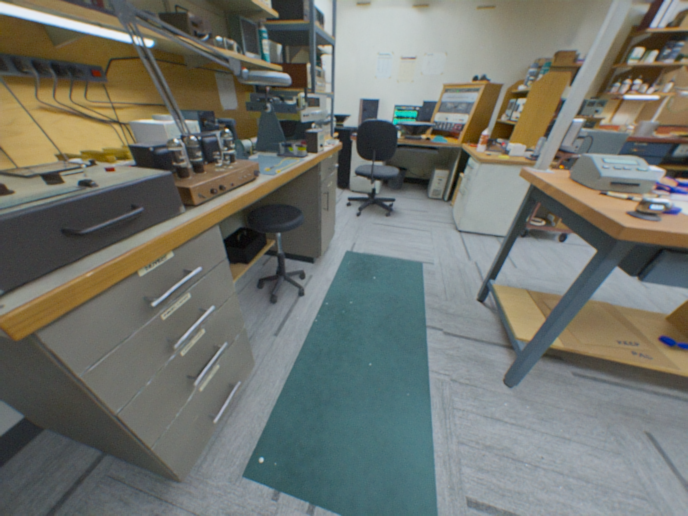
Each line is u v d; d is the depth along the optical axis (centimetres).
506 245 140.3
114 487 81.8
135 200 49.5
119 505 78.3
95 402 49.0
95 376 46.1
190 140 67.0
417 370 120.7
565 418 104.8
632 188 89.6
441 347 133.1
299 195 166.8
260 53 152.5
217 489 82.0
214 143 82.3
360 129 234.6
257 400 106.4
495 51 302.1
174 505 78.6
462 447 94.5
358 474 86.3
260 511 78.0
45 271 38.3
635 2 257.5
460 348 133.0
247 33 138.5
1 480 82.6
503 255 143.9
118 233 47.4
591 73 97.5
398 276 186.3
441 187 336.1
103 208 44.3
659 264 71.4
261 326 141.1
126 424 54.0
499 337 140.4
